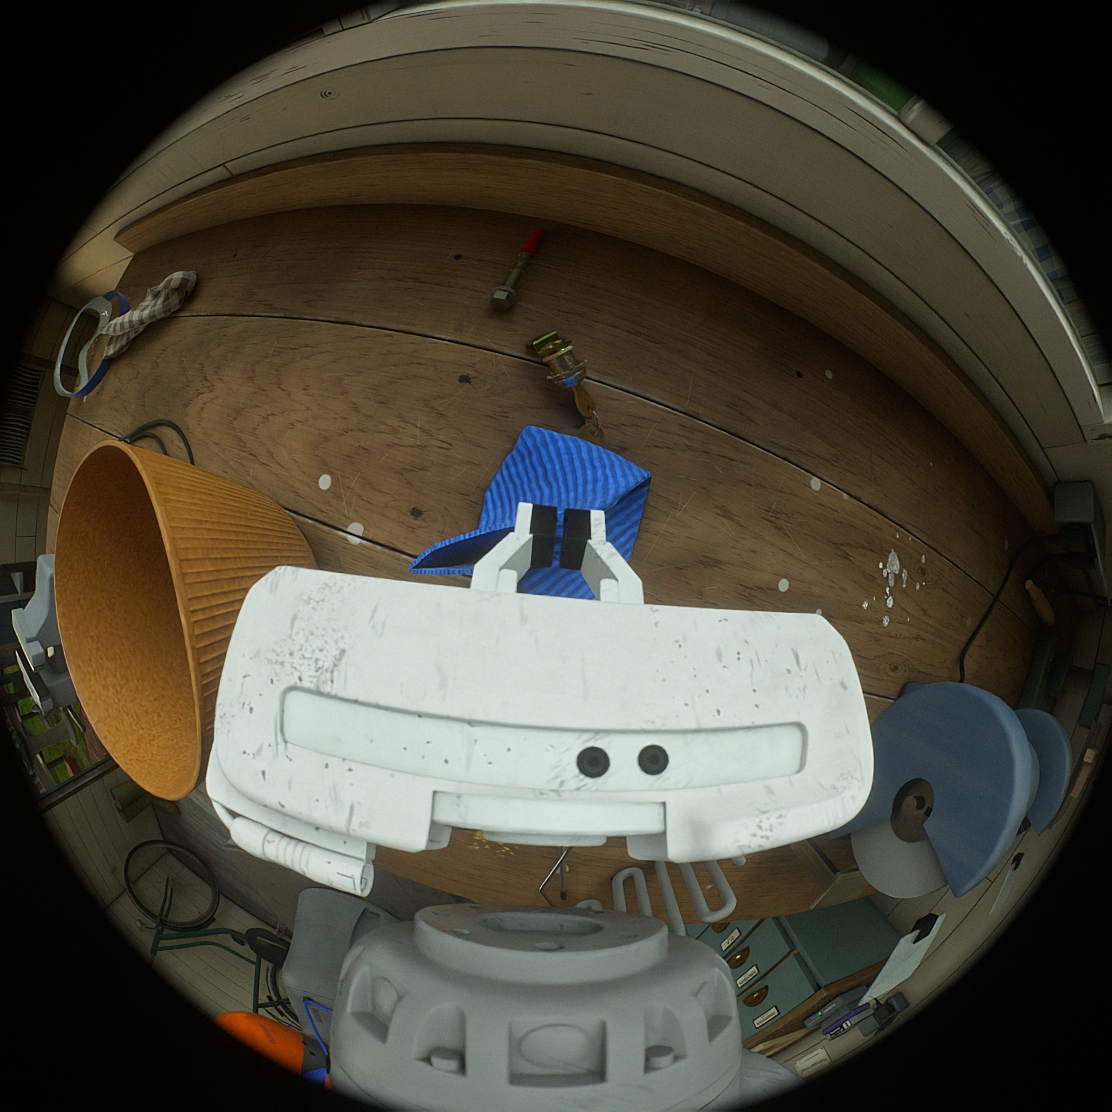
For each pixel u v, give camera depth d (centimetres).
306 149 16.8
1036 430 17.6
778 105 8.7
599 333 26.4
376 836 6.9
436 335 26.1
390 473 26.4
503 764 8.6
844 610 28.0
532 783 8.4
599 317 26.3
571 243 25.9
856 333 24.4
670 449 26.9
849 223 15.4
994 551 28.8
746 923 67.6
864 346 25.3
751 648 11.0
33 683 13.6
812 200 15.3
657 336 26.5
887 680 28.6
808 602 27.9
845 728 9.1
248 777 6.8
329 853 7.2
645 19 5.2
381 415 26.2
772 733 9.6
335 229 24.9
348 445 26.2
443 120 16.0
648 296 26.3
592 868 28.5
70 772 101.1
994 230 6.3
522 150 18.5
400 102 13.3
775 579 27.7
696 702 9.8
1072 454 14.3
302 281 25.1
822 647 11.2
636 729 9.3
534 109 14.6
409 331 26.0
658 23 5.3
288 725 8.2
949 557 28.4
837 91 5.5
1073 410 10.7
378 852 27.9
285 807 6.7
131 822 89.5
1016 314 10.4
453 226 25.4
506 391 26.4
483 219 25.5
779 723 9.6
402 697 9.1
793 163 13.0
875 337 23.3
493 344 26.2
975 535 28.5
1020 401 17.0
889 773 19.8
